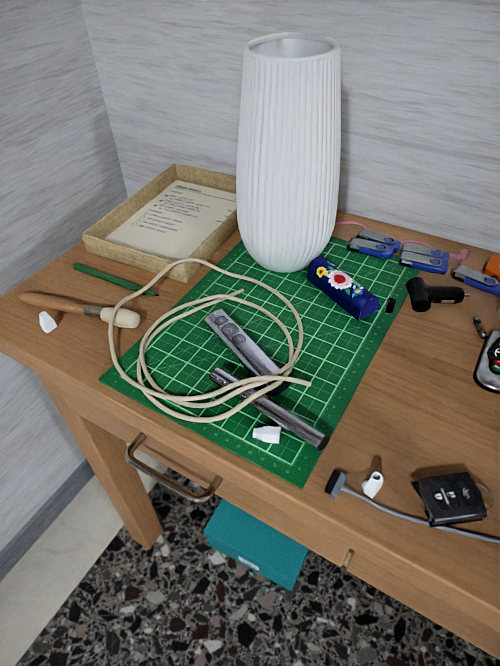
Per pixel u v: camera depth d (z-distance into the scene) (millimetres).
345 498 387
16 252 790
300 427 403
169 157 841
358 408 450
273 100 437
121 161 915
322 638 949
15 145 720
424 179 623
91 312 538
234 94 691
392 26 530
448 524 365
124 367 491
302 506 386
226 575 1039
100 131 852
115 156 905
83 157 840
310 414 442
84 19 745
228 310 549
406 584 429
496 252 618
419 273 592
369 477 399
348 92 602
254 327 527
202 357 498
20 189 754
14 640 964
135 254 601
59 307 551
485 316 533
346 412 447
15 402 908
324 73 427
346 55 575
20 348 522
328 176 497
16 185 745
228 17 622
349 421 440
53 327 539
